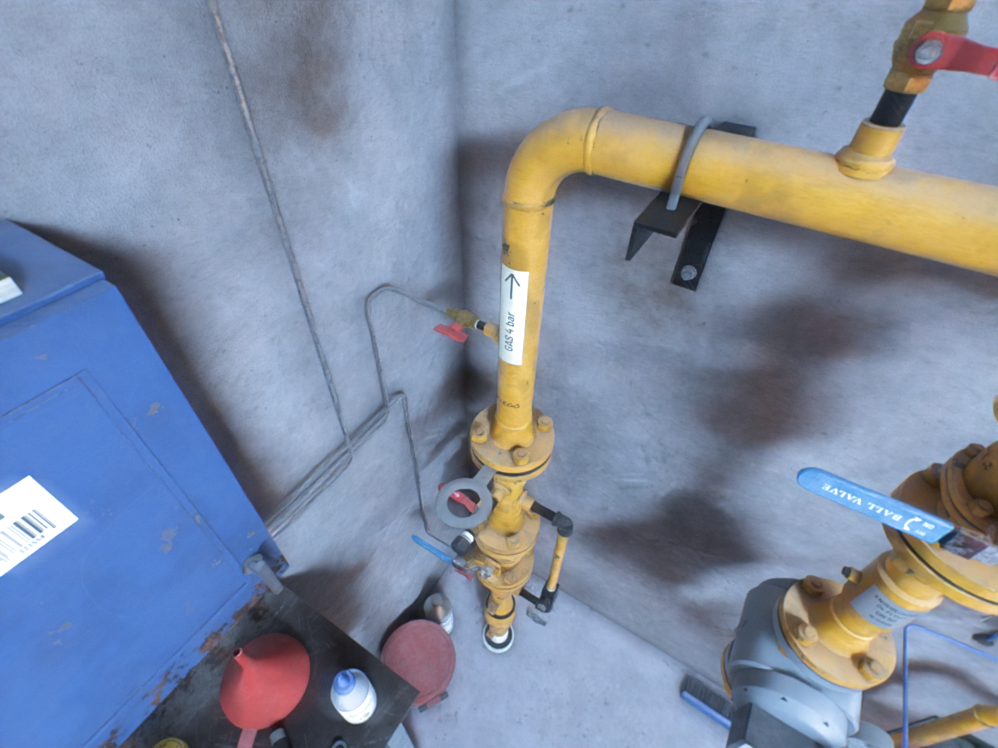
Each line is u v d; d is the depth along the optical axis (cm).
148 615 49.1
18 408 32.7
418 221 87.3
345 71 62.7
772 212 42.9
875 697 118.1
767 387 84.2
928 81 34.4
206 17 47.3
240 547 56.8
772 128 62.2
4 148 39.0
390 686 80.0
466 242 101.4
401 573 145.1
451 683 155.5
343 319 80.6
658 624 153.5
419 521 141.4
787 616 74.6
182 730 75.3
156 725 75.7
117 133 44.9
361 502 108.8
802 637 71.1
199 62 48.3
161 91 46.5
